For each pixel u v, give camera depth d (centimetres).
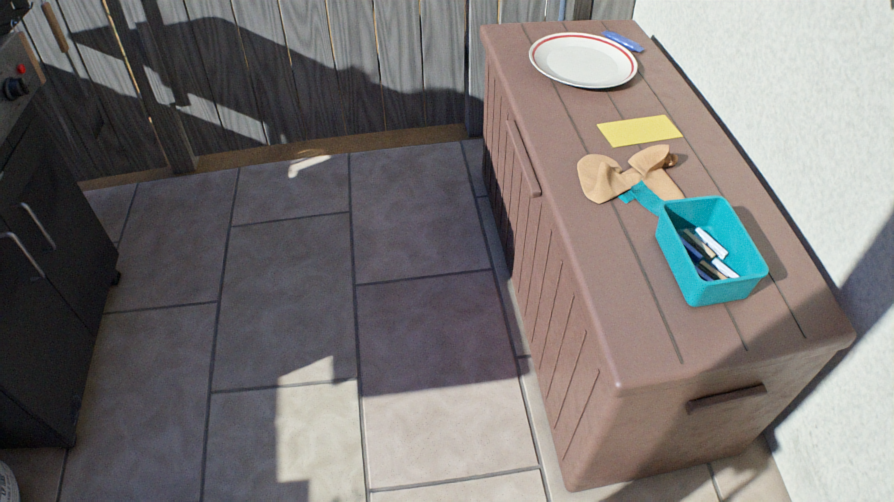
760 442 128.7
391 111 196.5
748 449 127.8
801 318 87.9
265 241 175.7
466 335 152.5
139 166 192.5
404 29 173.5
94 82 164.2
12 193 110.2
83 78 162.3
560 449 125.2
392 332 153.4
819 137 100.8
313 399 140.4
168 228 180.4
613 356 84.8
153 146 187.4
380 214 182.4
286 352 149.4
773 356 84.0
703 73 141.2
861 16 83.4
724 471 124.6
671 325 88.1
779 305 89.9
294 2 160.7
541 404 138.8
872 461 91.8
